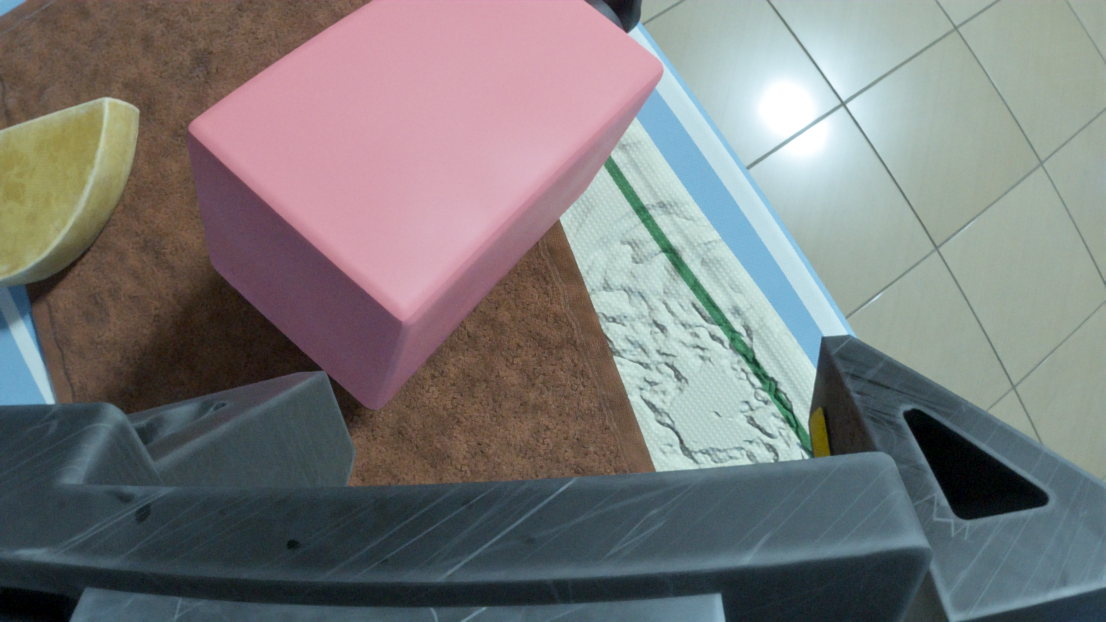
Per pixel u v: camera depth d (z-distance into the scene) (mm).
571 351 287
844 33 1172
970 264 1178
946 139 1175
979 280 1178
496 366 287
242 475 70
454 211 173
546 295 287
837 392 87
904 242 1176
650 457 288
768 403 292
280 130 166
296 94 171
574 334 287
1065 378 1181
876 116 1174
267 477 76
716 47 1170
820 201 1174
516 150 187
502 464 288
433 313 176
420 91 184
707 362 292
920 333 1178
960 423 75
